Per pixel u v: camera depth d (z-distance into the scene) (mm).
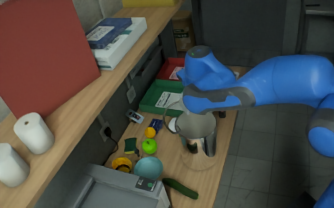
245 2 2458
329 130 395
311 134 431
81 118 666
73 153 1082
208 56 742
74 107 708
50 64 656
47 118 692
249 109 2464
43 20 599
